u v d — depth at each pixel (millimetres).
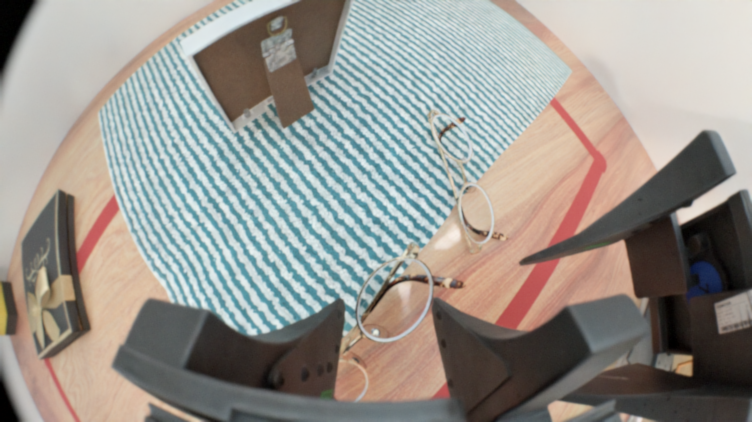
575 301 247
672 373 74
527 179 257
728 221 59
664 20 193
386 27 246
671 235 89
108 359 90
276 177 182
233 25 78
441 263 211
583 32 330
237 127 174
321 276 178
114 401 78
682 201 66
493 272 223
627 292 282
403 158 216
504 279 225
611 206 300
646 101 327
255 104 171
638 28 243
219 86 115
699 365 58
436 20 273
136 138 139
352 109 212
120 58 119
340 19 143
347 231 191
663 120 320
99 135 118
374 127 214
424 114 232
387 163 211
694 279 77
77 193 99
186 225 150
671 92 272
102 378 78
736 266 53
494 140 250
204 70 92
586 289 255
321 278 178
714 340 52
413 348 190
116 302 111
